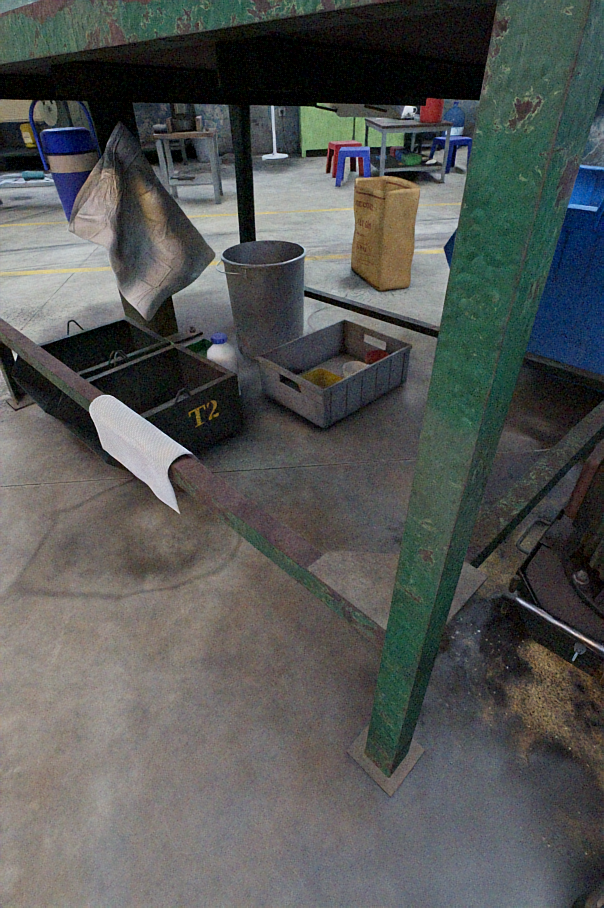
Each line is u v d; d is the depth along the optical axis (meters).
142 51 0.538
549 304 1.389
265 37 0.459
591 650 0.747
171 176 4.178
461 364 0.360
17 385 1.639
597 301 1.297
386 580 0.651
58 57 0.603
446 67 0.693
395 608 0.546
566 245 1.289
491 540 0.719
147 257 1.531
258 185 4.629
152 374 1.498
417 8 0.310
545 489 0.841
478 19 0.374
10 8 5.302
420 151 5.046
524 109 0.268
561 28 0.243
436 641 0.574
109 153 1.327
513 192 0.288
